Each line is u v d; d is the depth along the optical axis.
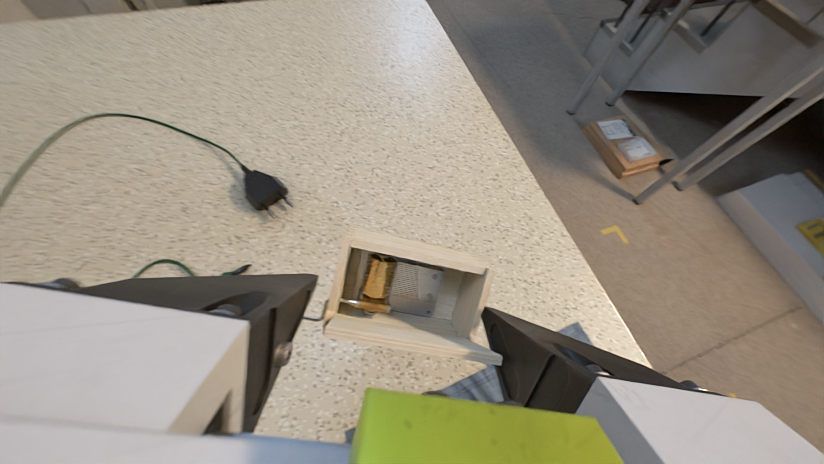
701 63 1.211
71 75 0.342
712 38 1.212
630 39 1.489
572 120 1.467
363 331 0.094
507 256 0.291
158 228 0.273
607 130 1.370
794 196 1.253
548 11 1.879
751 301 1.124
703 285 1.136
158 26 0.391
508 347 0.101
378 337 0.093
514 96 1.506
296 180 0.308
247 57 0.381
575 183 1.297
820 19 0.708
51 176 0.286
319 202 0.299
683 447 0.051
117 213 0.276
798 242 1.150
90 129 0.313
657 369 0.986
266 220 0.286
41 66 0.344
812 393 0.997
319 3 0.444
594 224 1.213
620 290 1.097
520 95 1.513
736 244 1.232
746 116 0.872
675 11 1.162
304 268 0.269
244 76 0.366
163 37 0.383
